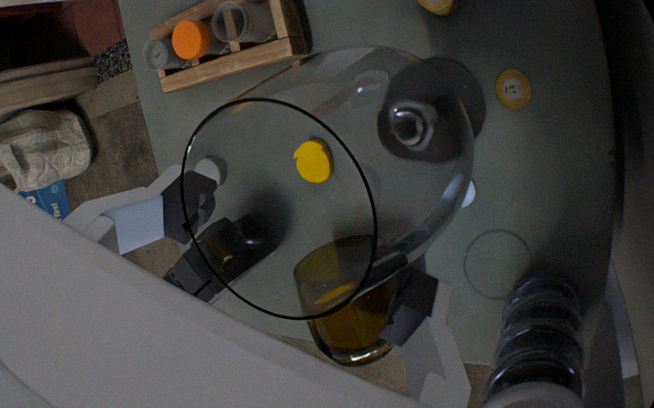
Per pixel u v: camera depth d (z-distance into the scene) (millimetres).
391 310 113
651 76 155
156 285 91
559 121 201
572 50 177
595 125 182
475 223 267
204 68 350
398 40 261
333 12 285
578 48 174
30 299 84
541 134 213
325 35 297
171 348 79
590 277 209
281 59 306
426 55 252
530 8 188
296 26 298
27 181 1559
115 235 115
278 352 81
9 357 73
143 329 82
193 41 309
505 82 218
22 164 1490
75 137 1650
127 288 89
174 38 320
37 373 72
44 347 76
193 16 337
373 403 73
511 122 226
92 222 113
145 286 90
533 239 237
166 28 361
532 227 236
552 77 195
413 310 101
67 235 99
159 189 126
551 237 227
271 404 72
